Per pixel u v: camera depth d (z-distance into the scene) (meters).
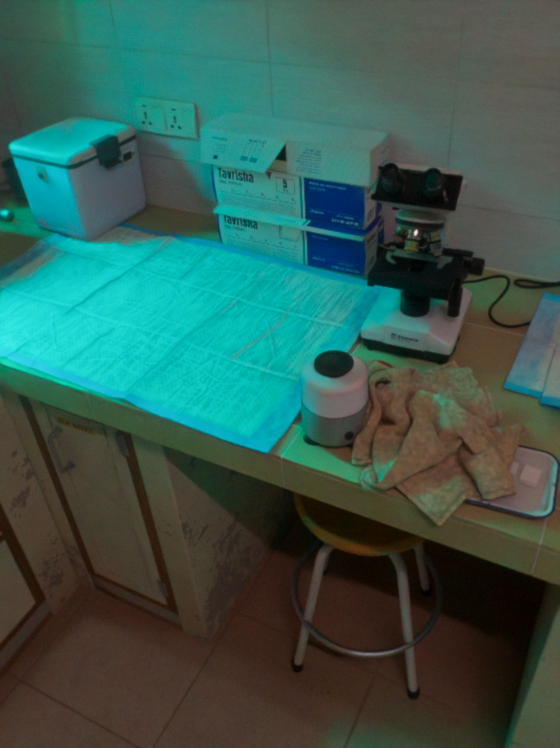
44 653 1.807
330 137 1.420
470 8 1.233
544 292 1.414
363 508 1.082
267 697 1.687
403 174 1.051
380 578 1.933
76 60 1.699
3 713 1.689
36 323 1.429
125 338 1.369
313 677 1.721
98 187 1.653
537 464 1.059
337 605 1.874
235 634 1.822
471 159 1.392
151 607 1.838
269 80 1.494
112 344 1.352
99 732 1.642
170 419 1.181
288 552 2.016
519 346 1.294
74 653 1.803
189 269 1.569
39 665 1.781
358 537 1.360
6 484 1.592
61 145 1.621
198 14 1.479
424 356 1.258
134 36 1.584
